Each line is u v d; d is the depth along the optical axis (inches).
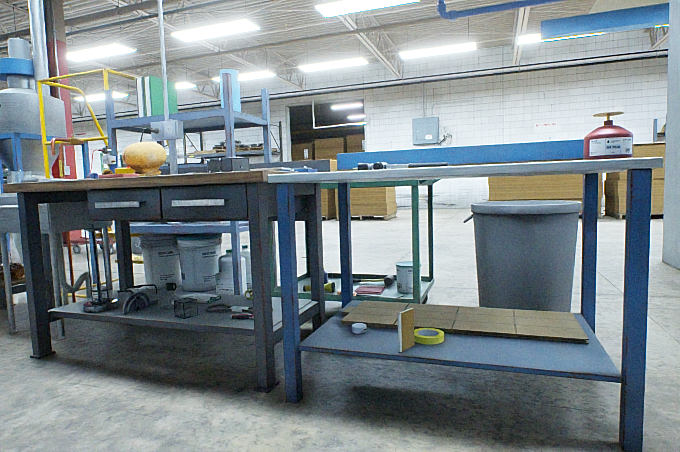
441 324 69.87
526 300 87.40
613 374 51.53
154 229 112.50
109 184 74.24
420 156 83.64
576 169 48.97
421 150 83.46
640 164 46.85
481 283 95.07
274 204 76.12
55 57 270.52
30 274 85.06
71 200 93.48
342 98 592.32
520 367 54.57
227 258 110.01
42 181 84.29
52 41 269.51
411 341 62.65
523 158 77.57
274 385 70.34
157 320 79.73
